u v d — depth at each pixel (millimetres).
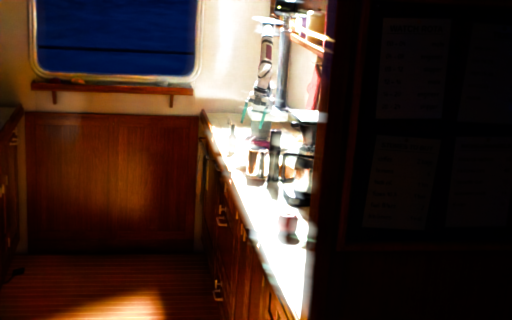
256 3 4163
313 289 1617
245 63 4251
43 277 4068
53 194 4278
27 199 4255
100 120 4195
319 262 1601
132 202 4372
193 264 4367
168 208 4420
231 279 3205
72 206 4317
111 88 4060
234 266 3123
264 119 3503
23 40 4010
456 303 1697
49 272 4134
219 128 3926
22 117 4128
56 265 4230
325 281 1616
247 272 2788
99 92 4055
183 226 4469
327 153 1531
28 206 4268
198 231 4501
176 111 4264
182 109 4267
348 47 1473
